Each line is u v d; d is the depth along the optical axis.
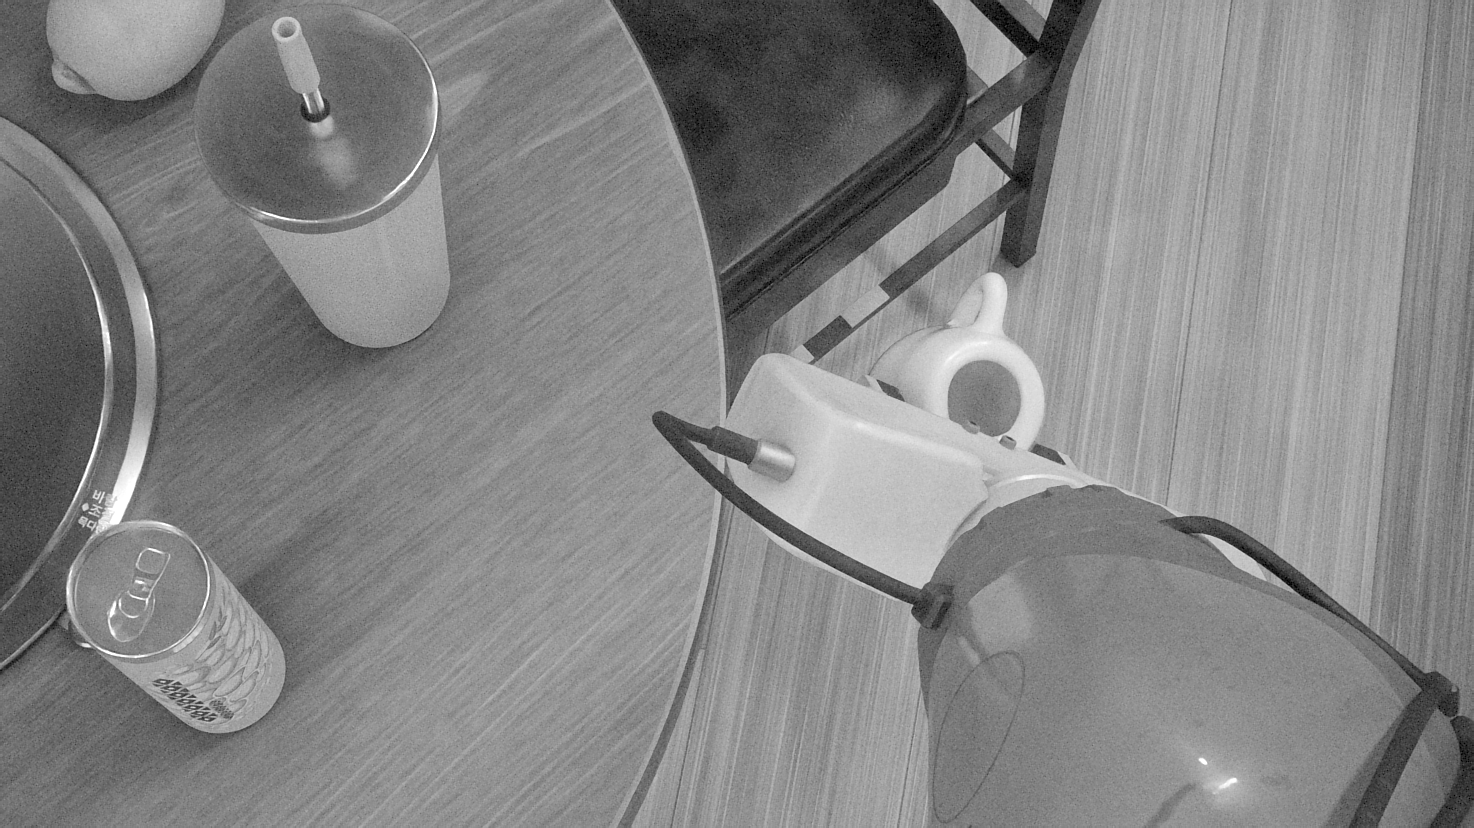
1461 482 1.763
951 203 1.835
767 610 1.722
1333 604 0.585
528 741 0.951
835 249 1.402
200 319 1.011
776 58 1.360
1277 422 1.777
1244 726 0.479
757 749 1.687
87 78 1.003
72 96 1.047
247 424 0.995
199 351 1.006
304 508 0.983
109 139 1.040
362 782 0.944
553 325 1.012
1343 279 1.818
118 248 1.015
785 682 1.704
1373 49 1.886
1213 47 1.885
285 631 0.965
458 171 1.036
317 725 0.952
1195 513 1.752
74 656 0.960
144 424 0.988
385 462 0.990
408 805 0.941
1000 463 0.713
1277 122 1.863
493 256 1.023
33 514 0.968
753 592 1.727
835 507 0.665
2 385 0.986
